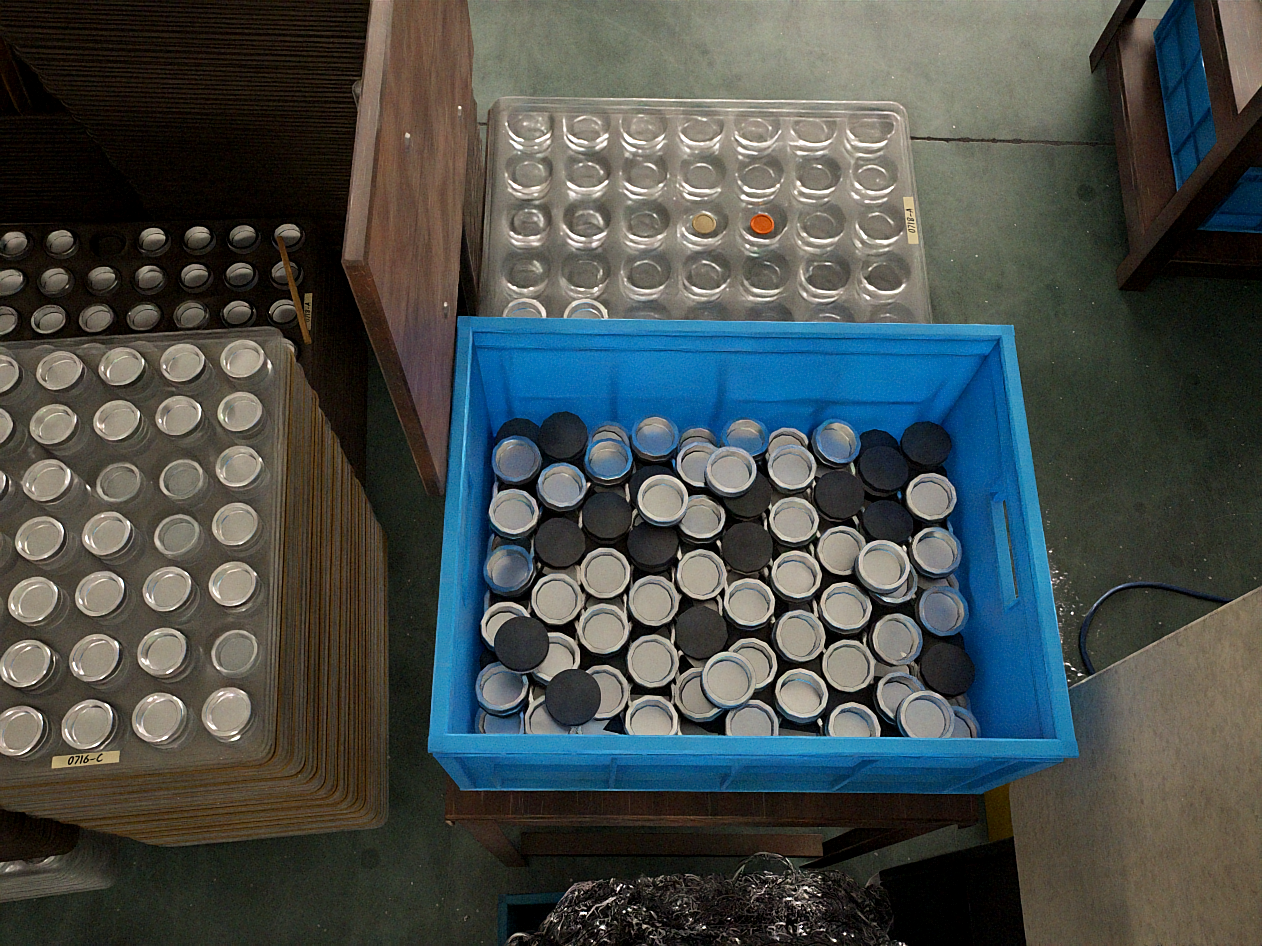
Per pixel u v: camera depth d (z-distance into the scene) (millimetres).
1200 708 626
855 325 821
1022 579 772
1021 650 773
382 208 537
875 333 819
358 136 529
